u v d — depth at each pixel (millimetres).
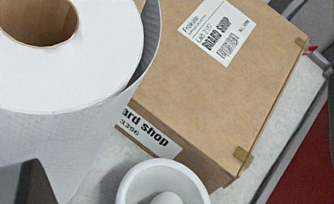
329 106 70
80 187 430
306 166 1652
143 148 478
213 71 491
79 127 235
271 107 499
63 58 227
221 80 488
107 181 445
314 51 682
